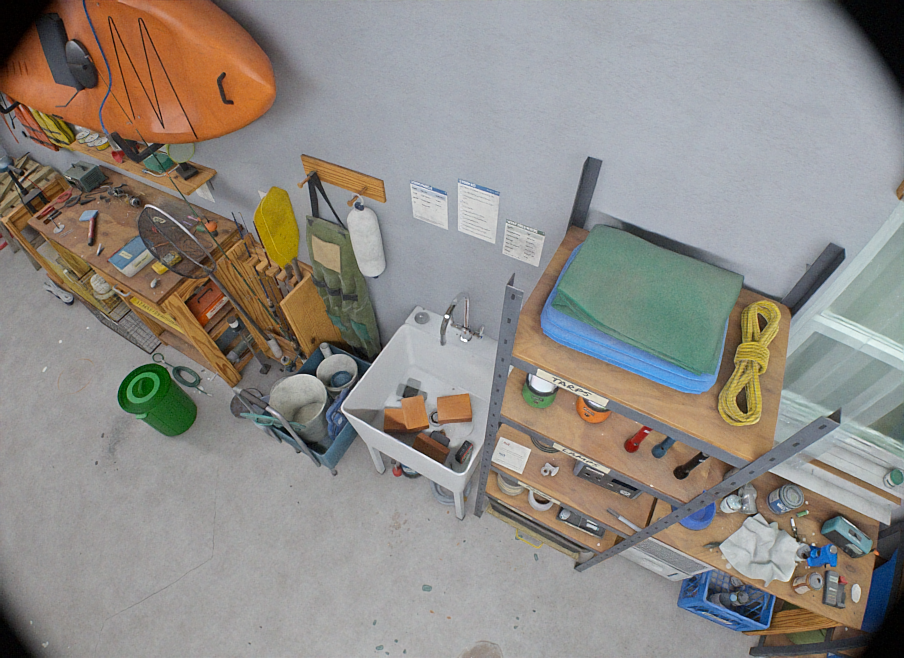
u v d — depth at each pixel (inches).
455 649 78.64
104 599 82.50
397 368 82.38
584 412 47.79
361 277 77.04
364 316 86.10
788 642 72.09
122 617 80.76
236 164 75.59
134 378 94.40
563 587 84.10
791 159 33.46
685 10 29.74
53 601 81.37
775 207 37.08
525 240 55.67
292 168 68.61
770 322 38.02
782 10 26.19
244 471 98.23
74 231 92.70
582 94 38.81
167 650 77.81
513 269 60.86
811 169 33.10
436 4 38.75
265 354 112.70
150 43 48.15
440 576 85.86
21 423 104.89
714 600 78.01
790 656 70.62
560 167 45.68
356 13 43.19
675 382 35.67
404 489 95.53
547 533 78.84
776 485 62.07
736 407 33.58
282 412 89.86
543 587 84.24
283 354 111.64
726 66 31.15
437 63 43.47
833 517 58.81
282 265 84.80
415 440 75.07
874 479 52.65
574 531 71.63
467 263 64.79
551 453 64.54
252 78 43.15
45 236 100.59
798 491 57.64
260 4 47.53
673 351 35.25
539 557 87.35
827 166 32.19
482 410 81.82
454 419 77.41
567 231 47.36
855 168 30.98
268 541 89.86
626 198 44.48
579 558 86.97
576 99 39.44
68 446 101.49
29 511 92.13
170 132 55.10
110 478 97.15
